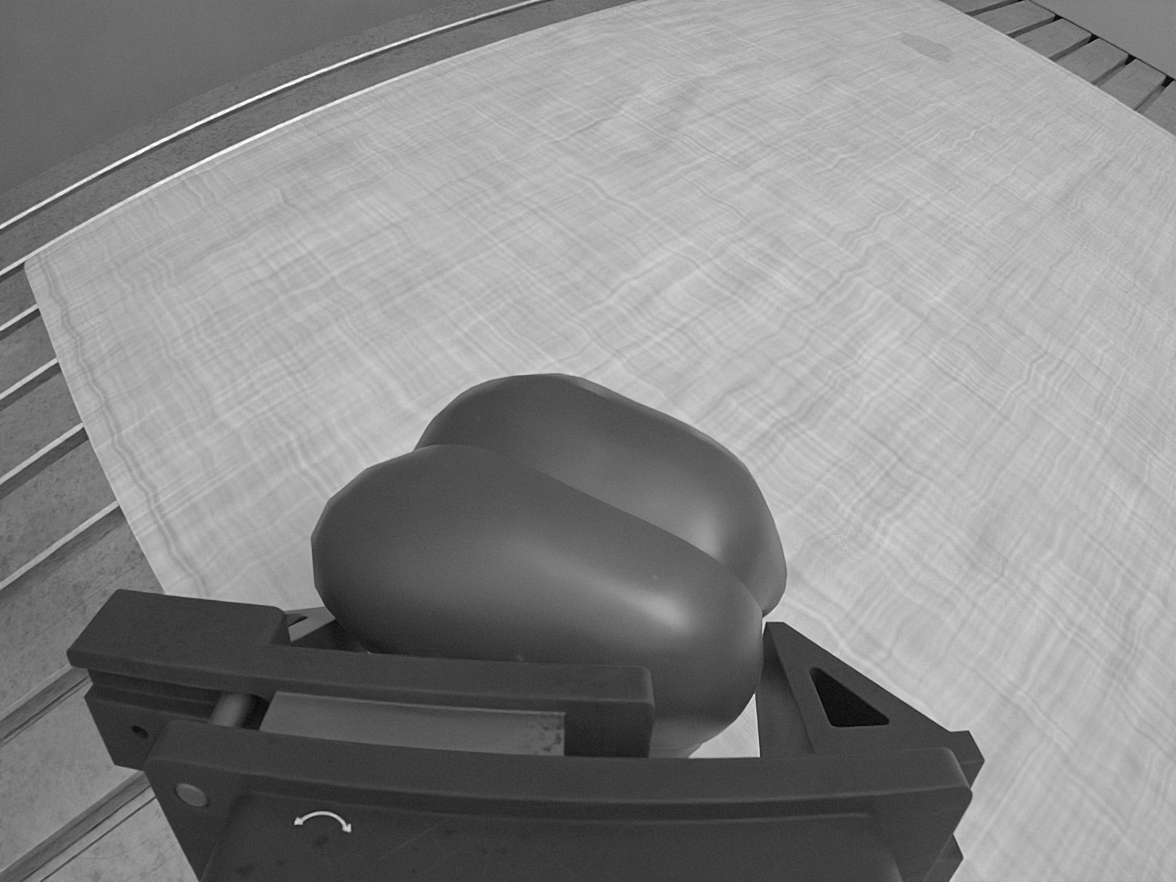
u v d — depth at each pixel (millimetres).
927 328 320
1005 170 417
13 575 218
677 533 127
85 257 312
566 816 81
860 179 384
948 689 223
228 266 312
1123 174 445
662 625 118
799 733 127
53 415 259
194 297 299
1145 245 392
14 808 174
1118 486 277
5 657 200
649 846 78
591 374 288
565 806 80
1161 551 259
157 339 284
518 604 115
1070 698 221
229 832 74
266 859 71
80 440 261
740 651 125
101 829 185
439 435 137
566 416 133
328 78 419
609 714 96
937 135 431
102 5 374
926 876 91
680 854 77
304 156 364
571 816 81
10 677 197
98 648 92
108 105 423
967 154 422
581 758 85
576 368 289
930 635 234
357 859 73
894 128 429
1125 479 279
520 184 357
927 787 82
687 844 78
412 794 79
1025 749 211
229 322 292
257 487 247
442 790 79
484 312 304
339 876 70
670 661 118
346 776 79
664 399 284
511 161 369
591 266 325
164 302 297
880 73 478
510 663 100
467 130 385
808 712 129
